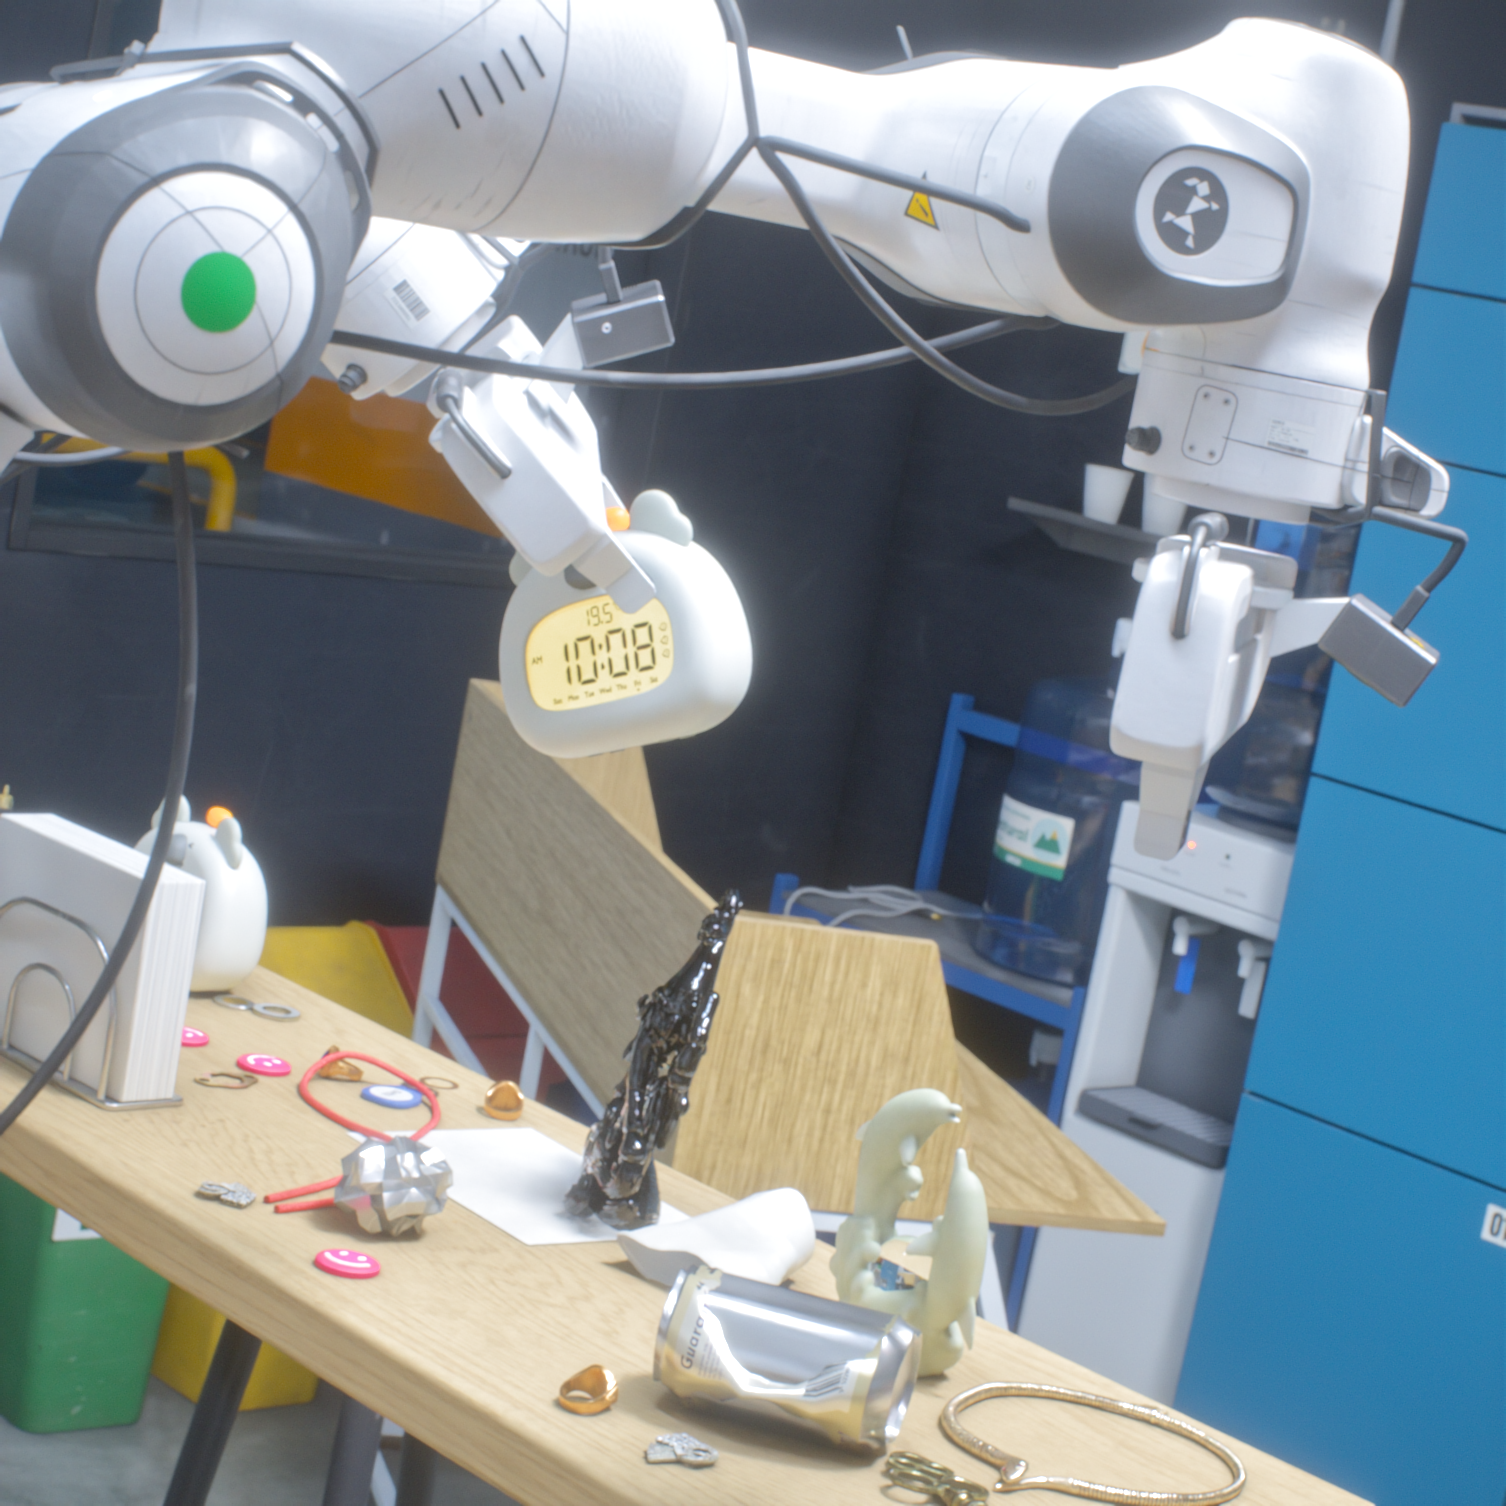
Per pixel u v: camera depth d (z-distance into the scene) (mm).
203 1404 2642
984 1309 2955
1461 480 3758
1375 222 1219
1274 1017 3934
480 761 3825
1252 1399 3938
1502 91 4252
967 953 4513
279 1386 4197
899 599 5022
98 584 4085
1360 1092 3839
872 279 4883
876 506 5004
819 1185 2884
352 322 1407
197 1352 4150
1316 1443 3867
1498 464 3722
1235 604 1185
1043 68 1214
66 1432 3979
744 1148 2859
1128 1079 4353
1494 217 3730
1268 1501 1475
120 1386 4016
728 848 4962
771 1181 2871
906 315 4950
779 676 4949
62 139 934
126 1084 1750
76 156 923
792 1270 1646
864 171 1108
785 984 2838
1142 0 4700
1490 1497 3687
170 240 915
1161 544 1310
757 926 2821
